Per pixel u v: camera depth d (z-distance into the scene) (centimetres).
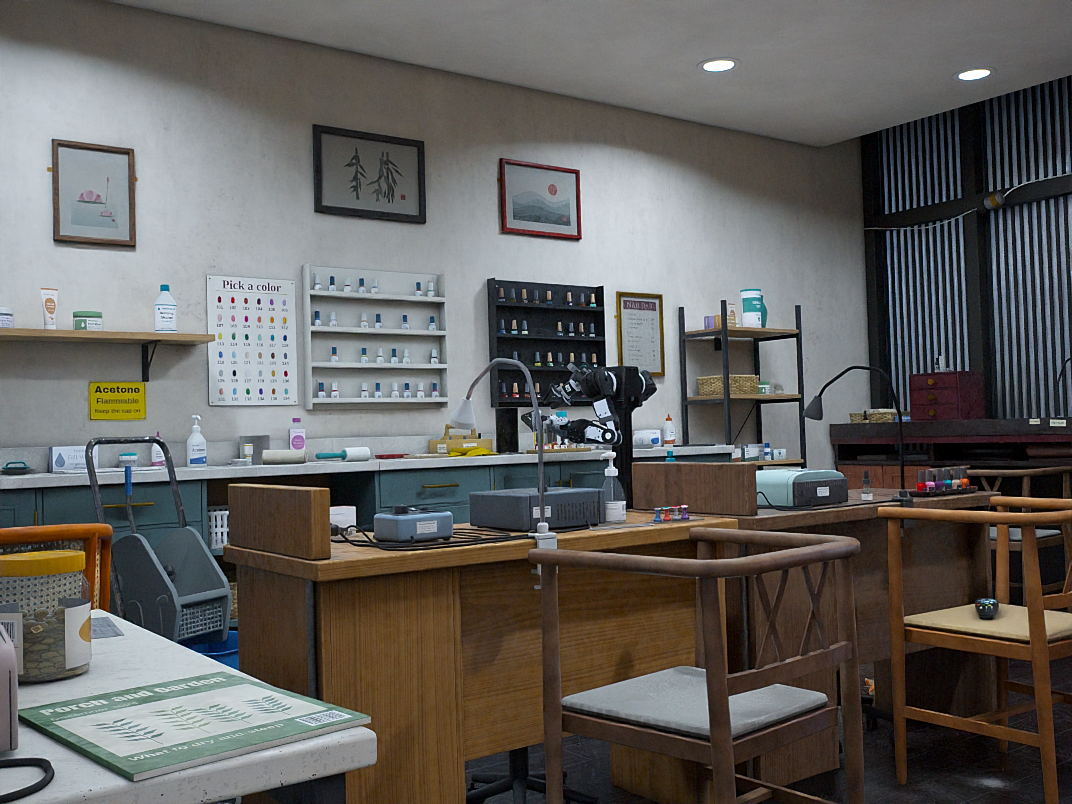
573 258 515.5
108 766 82.0
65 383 377.4
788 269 607.7
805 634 202.9
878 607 309.0
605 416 405.7
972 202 591.4
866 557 306.7
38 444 371.3
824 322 624.5
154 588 304.5
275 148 427.6
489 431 482.6
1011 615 293.5
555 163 511.5
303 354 431.0
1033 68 497.6
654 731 199.0
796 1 410.6
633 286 537.6
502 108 494.4
